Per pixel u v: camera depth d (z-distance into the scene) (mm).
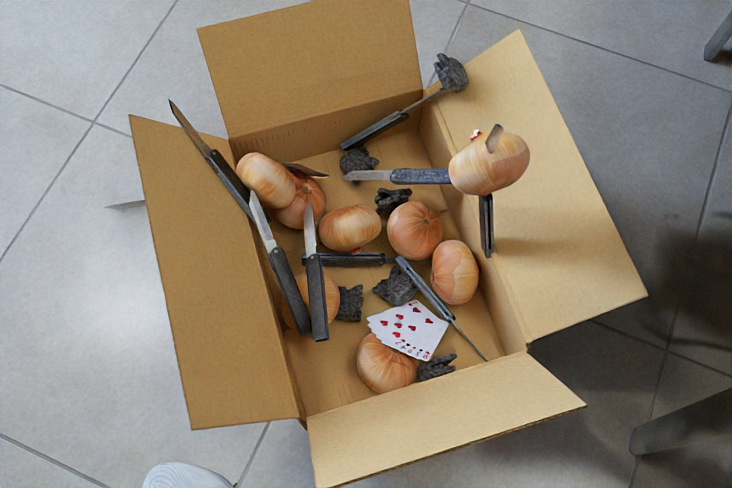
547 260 773
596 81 1044
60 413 852
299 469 827
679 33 1080
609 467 829
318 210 903
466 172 664
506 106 832
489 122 842
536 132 804
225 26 821
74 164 987
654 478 825
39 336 889
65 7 1096
